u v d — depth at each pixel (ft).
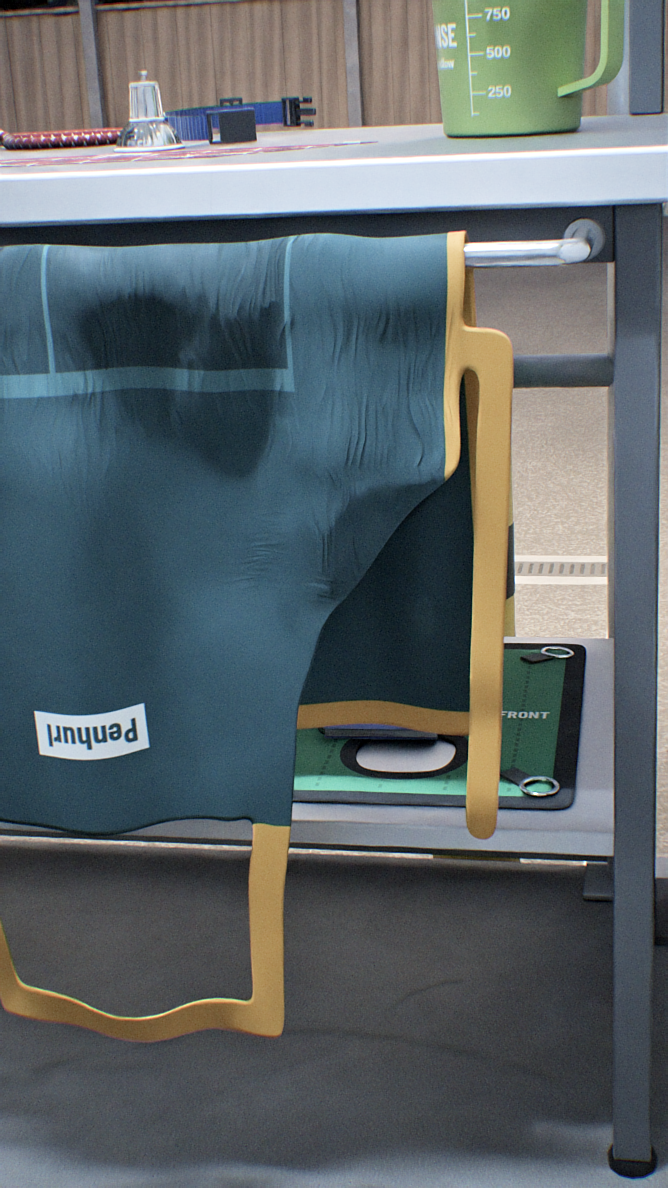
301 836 4.115
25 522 3.555
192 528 3.606
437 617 3.597
